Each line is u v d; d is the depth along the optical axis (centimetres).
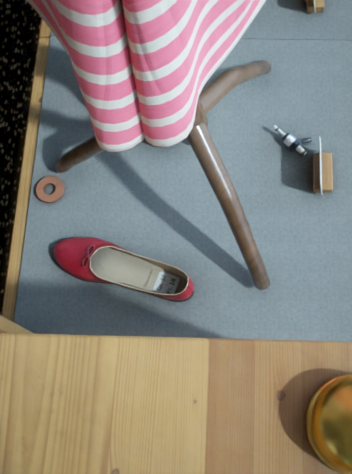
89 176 118.9
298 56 126.1
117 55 45.4
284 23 128.5
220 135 121.1
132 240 115.0
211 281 112.5
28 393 63.3
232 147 120.3
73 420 62.4
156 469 60.9
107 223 116.1
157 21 42.5
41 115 123.0
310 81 124.4
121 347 64.5
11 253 115.0
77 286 112.5
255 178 118.3
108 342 64.7
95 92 48.4
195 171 118.9
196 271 113.0
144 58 45.4
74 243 112.5
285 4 129.9
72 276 113.1
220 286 112.2
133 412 62.6
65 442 61.8
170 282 111.5
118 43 44.6
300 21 128.6
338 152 119.7
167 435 61.8
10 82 176.6
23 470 61.1
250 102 123.2
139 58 45.6
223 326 110.0
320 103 122.9
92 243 112.1
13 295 112.6
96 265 112.9
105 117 51.2
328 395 59.2
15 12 183.6
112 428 62.1
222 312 110.7
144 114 52.4
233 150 120.1
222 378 63.4
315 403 60.3
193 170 119.0
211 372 63.6
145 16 41.6
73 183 118.6
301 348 64.2
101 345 64.6
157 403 62.8
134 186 118.2
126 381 63.5
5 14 183.4
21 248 115.3
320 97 123.3
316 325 109.8
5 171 168.4
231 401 62.7
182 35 45.5
